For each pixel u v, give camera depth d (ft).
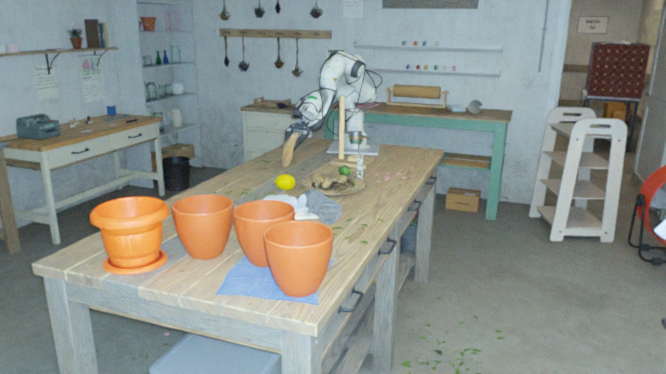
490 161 16.090
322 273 4.919
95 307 6.038
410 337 9.607
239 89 19.321
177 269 5.543
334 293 5.095
